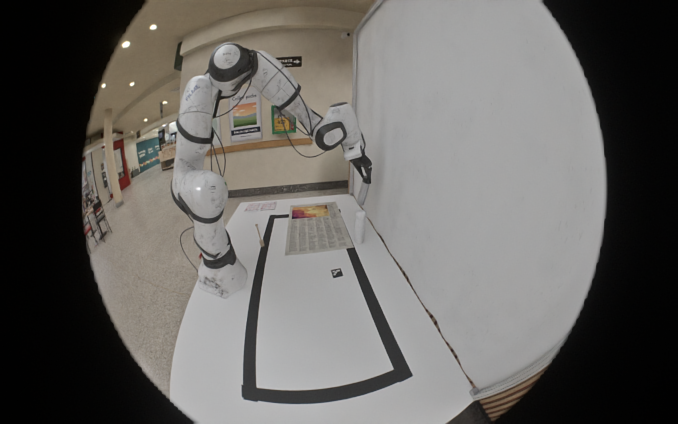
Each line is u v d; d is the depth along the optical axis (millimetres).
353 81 850
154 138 6636
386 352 269
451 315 273
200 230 297
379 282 487
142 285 492
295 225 777
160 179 3700
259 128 2429
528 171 129
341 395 168
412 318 352
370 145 756
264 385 159
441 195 347
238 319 308
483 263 218
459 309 252
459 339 220
